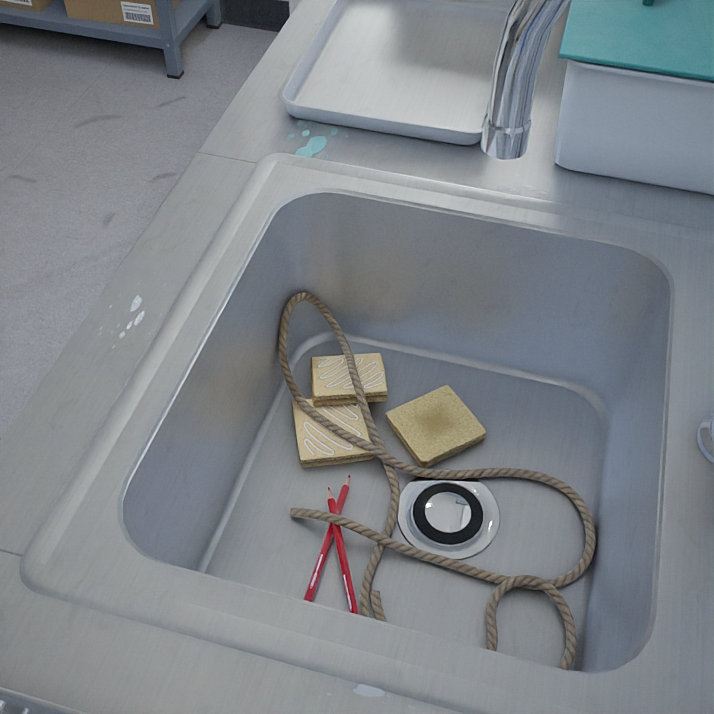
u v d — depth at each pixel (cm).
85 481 58.1
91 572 53.9
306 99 89.0
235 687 49.6
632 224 76.6
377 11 101.3
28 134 238.4
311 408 81.9
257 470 79.8
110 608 52.3
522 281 80.6
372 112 87.6
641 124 76.4
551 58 95.5
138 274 71.9
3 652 50.7
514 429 83.4
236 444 77.3
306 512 75.3
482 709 48.7
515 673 50.2
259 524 76.1
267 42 272.9
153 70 261.0
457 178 81.1
